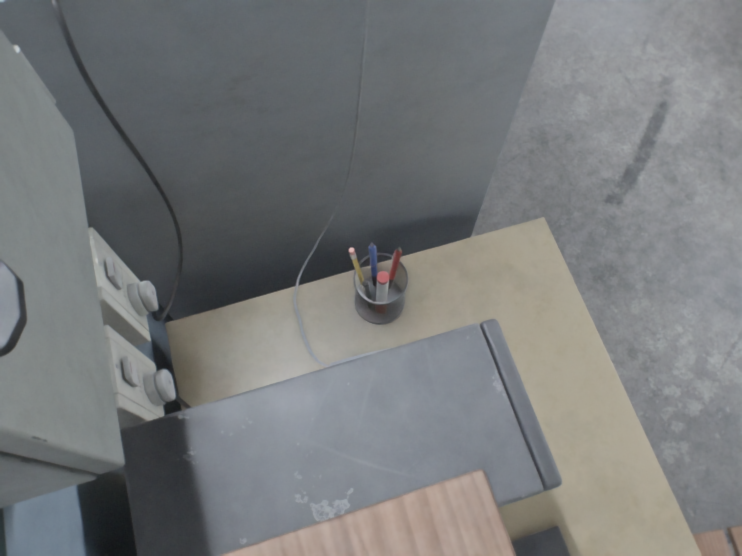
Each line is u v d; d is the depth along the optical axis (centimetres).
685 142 204.5
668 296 183.5
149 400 72.4
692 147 203.8
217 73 64.0
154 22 56.0
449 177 99.5
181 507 55.0
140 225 84.9
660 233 191.4
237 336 98.5
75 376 39.0
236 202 87.0
